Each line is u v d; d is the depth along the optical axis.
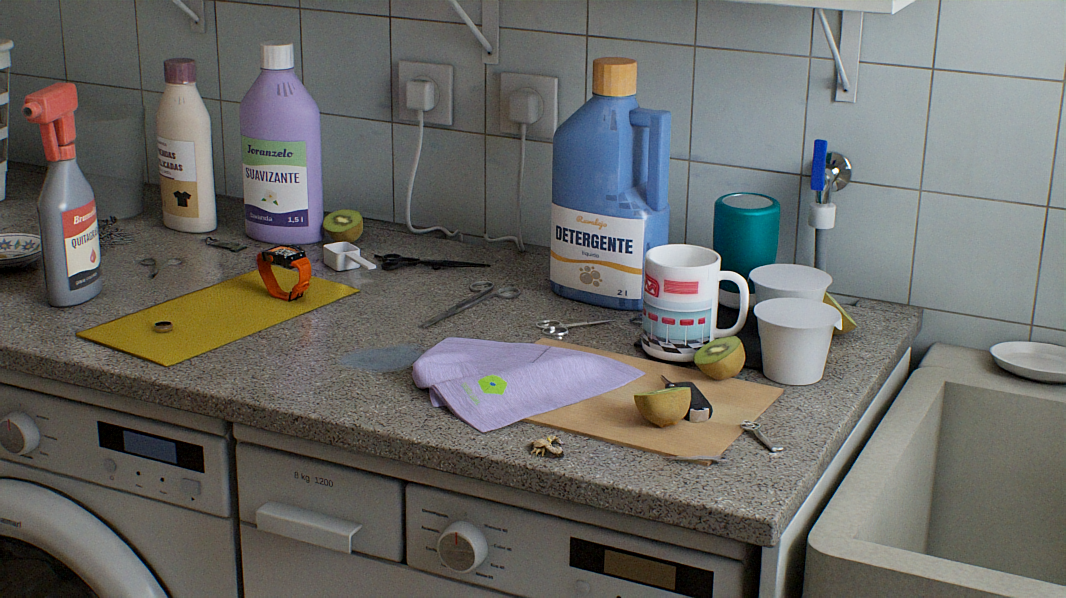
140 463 1.745
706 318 1.685
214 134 2.297
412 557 1.607
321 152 2.219
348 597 1.674
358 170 2.200
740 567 1.435
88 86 2.378
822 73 1.853
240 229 2.162
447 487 1.561
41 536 1.797
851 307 1.886
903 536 1.679
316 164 2.068
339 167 2.213
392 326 1.805
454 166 2.126
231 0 2.208
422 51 2.092
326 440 1.561
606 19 1.957
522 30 2.015
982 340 1.867
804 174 1.903
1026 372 1.759
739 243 1.809
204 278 1.960
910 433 1.631
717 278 1.681
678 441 1.502
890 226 1.874
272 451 1.656
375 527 1.617
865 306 1.890
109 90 2.361
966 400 1.767
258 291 1.908
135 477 1.756
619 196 1.821
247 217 2.111
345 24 2.134
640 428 1.530
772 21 1.861
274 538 1.696
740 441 1.514
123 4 2.298
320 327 1.799
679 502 1.396
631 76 1.805
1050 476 1.751
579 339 1.772
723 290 1.849
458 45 2.065
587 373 1.643
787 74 1.873
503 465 1.471
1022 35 1.737
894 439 1.616
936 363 1.821
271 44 2.025
